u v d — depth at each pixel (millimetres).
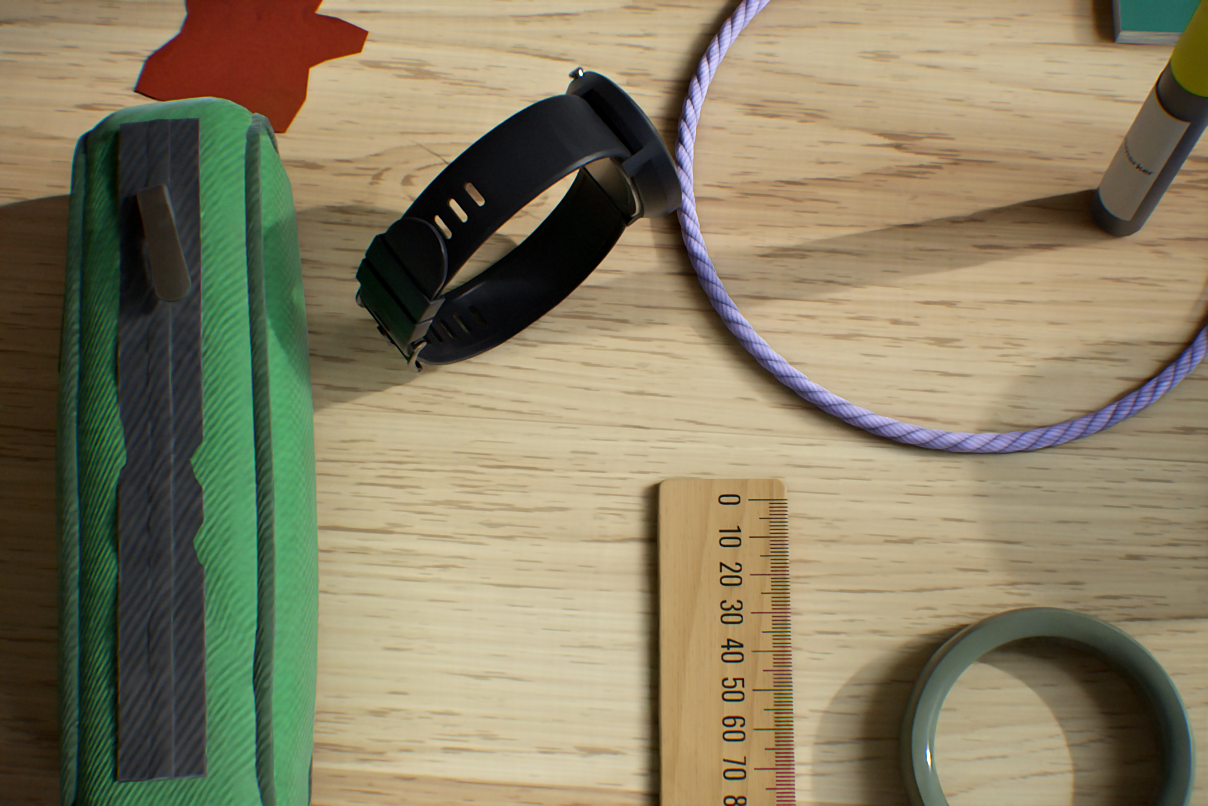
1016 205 530
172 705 433
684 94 540
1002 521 502
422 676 490
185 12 548
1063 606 495
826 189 531
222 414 456
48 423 511
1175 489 505
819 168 533
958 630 494
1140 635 493
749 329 514
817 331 518
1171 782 469
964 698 488
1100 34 546
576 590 497
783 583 494
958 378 514
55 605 496
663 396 513
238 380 460
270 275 475
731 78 541
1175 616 494
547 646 493
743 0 549
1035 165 533
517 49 544
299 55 543
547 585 497
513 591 497
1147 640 493
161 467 450
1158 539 501
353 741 485
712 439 509
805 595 496
